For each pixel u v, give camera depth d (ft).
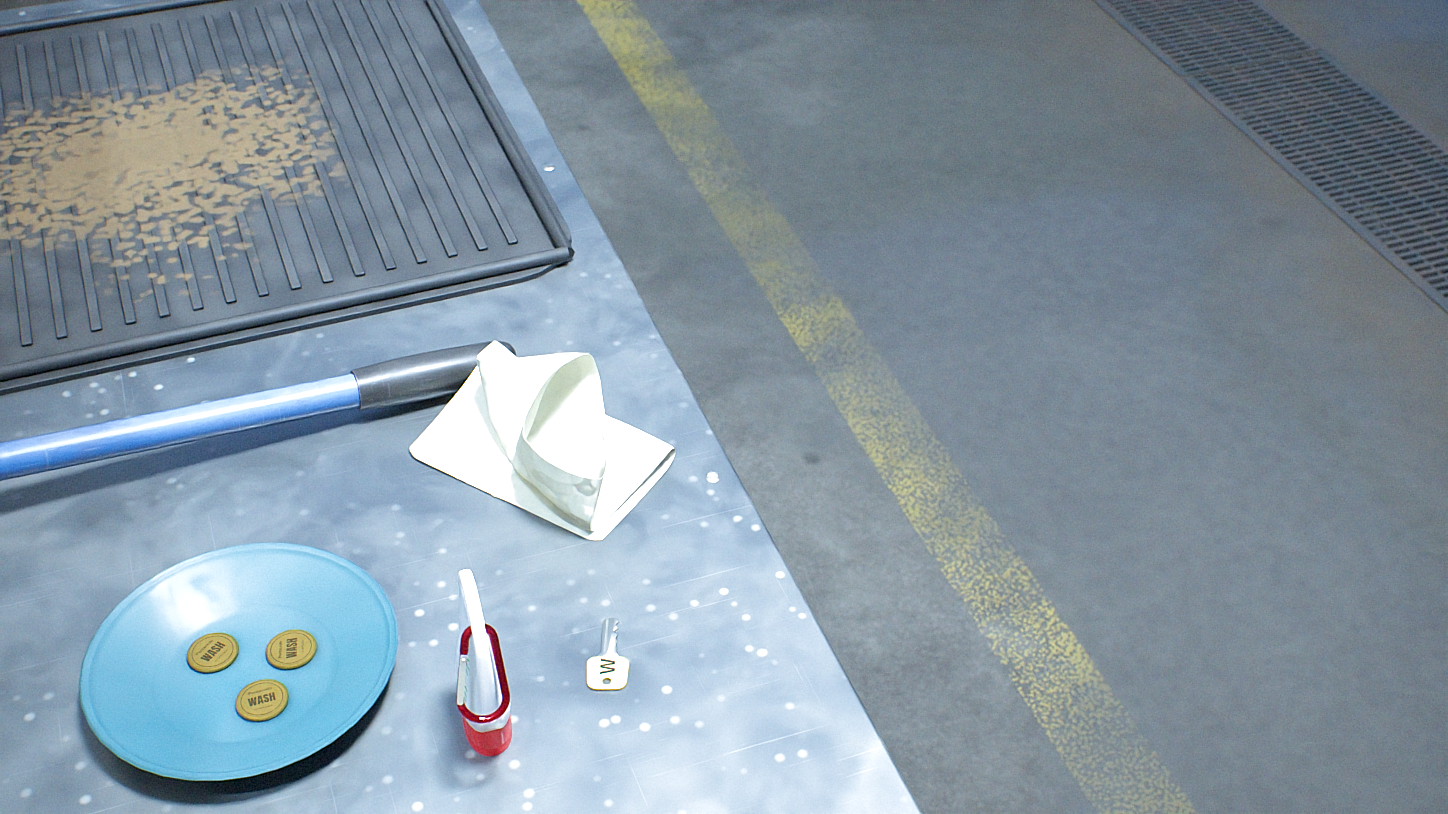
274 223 3.972
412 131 4.308
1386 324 7.953
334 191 4.093
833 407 7.442
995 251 8.365
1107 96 9.534
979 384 7.576
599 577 3.148
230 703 2.896
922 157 9.018
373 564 3.165
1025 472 7.136
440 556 3.184
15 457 3.172
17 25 4.658
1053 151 9.081
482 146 4.257
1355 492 7.068
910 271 8.227
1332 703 6.203
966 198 8.723
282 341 3.672
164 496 3.298
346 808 2.747
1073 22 10.200
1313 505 7.005
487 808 2.750
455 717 2.892
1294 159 9.034
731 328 7.868
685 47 9.907
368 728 2.872
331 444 3.420
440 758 2.826
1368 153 9.105
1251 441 7.306
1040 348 7.780
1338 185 8.850
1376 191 8.812
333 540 3.212
